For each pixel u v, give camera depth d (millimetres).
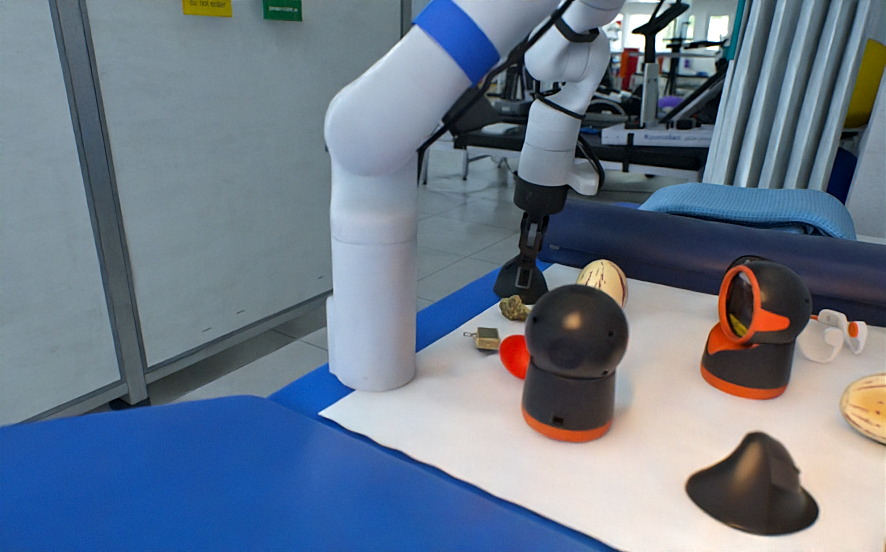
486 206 4186
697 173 3146
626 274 1041
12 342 1413
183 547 350
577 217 1096
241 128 1806
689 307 927
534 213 864
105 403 1819
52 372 1506
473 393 686
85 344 1559
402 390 689
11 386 1433
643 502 526
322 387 696
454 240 3435
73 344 1533
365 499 460
